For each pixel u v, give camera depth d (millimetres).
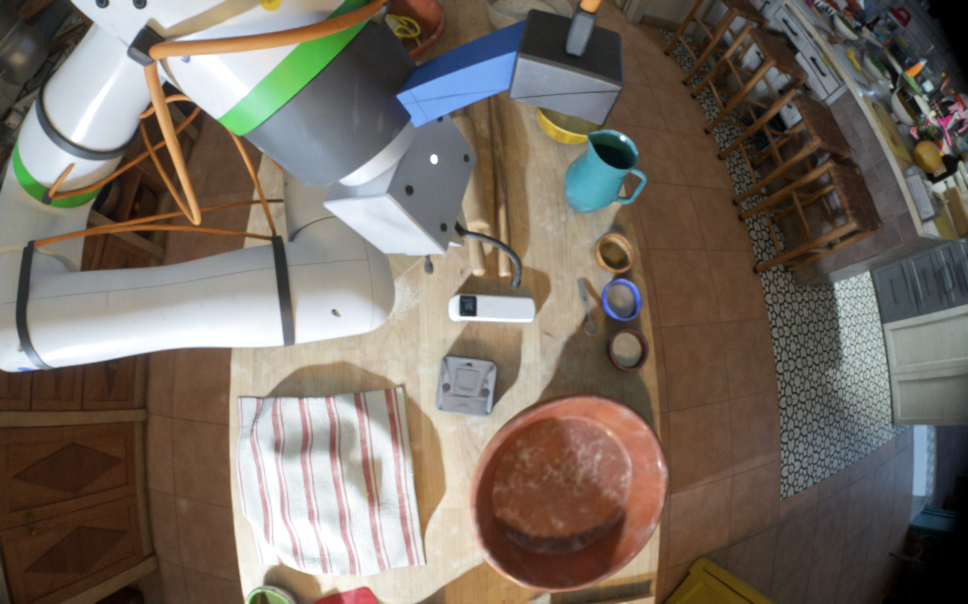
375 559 480
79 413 916
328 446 518
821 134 1008
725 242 1577
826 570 1030
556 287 633
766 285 1514
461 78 130
